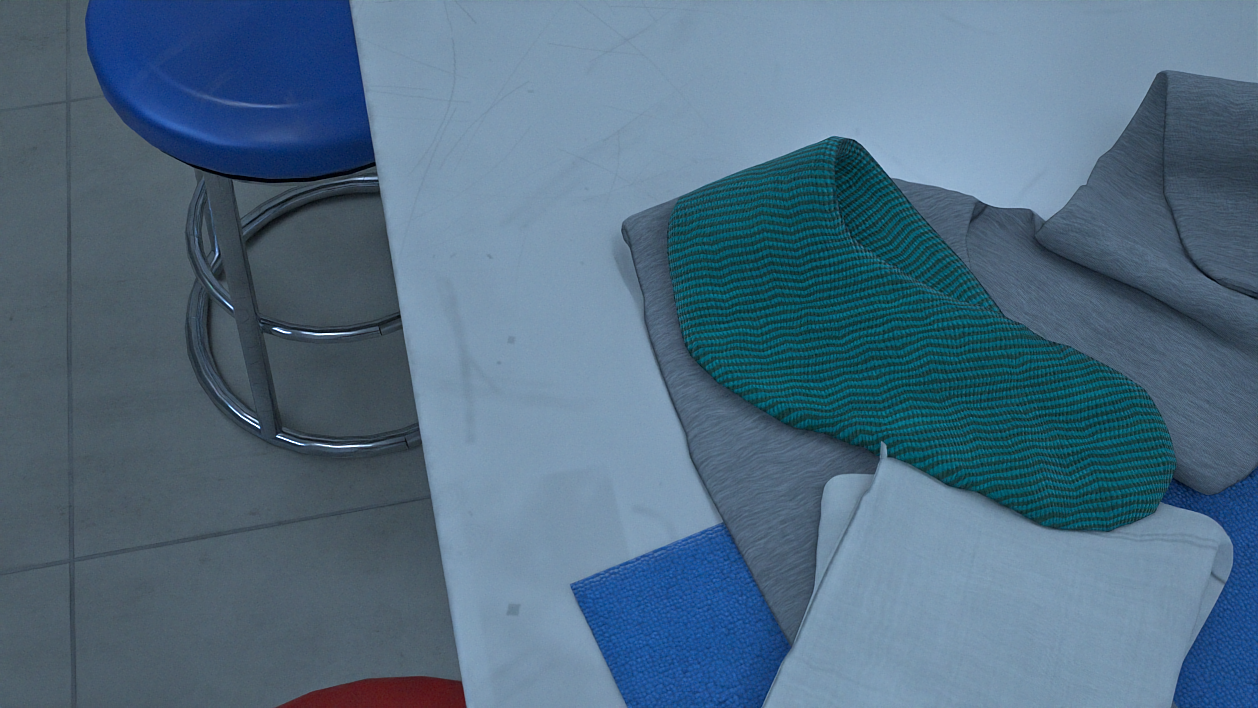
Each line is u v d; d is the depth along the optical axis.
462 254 0.616
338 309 1.490
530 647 0.517
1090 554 0.530
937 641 0.496
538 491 0.552
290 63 1.064
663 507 0.550
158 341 1.461
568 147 0.652
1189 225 0.626
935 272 0.575
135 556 1.326
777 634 0.521
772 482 0.551
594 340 0.593
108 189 1.572
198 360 1.425
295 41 1.077
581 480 0.556
